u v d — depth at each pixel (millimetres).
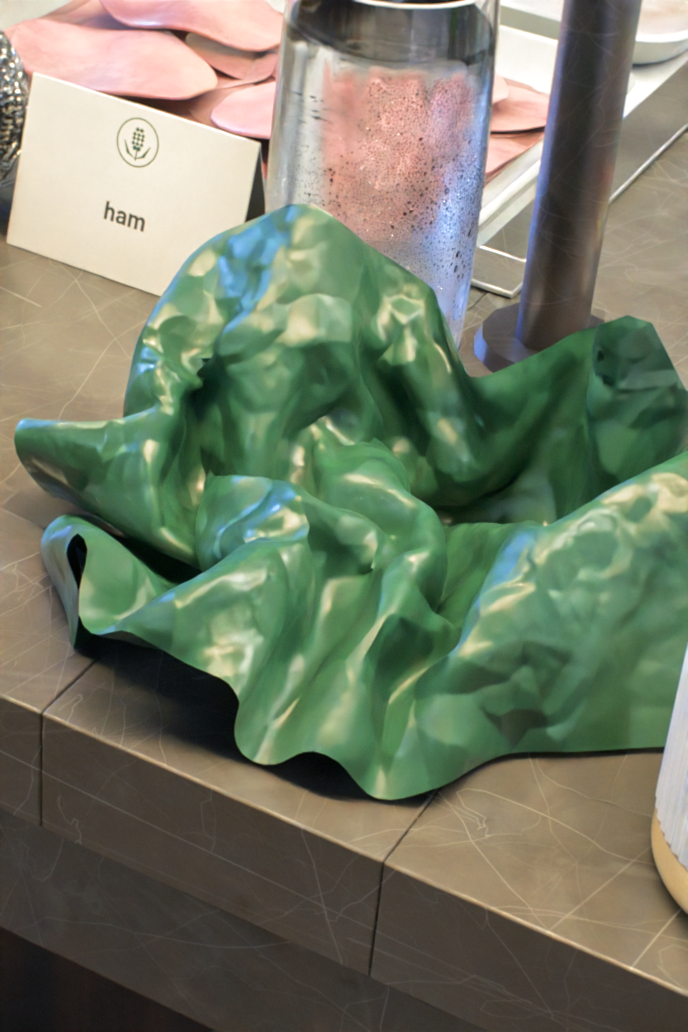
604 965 504
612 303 764
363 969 545
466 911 517
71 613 576
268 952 590
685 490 561
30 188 752
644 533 556
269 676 548
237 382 597
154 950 614
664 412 589
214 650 535
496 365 716
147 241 737
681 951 507
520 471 632
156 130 726
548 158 685
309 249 604
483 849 529
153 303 736
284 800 538
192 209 726
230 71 950
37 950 963
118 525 599
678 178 853
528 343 720
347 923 539
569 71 665
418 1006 572
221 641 535
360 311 613
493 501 638
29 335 711
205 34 959
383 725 549
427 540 571
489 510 638
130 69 920
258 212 734
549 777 553
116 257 744
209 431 612
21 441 610
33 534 621
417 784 536
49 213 751
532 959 514
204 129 718
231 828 543
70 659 576
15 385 685
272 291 598
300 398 604
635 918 514
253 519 563
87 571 542
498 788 548
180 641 534
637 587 558
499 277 766
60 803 571
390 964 539
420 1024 575
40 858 619
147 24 967
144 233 737
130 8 988
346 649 550
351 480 595
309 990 590
